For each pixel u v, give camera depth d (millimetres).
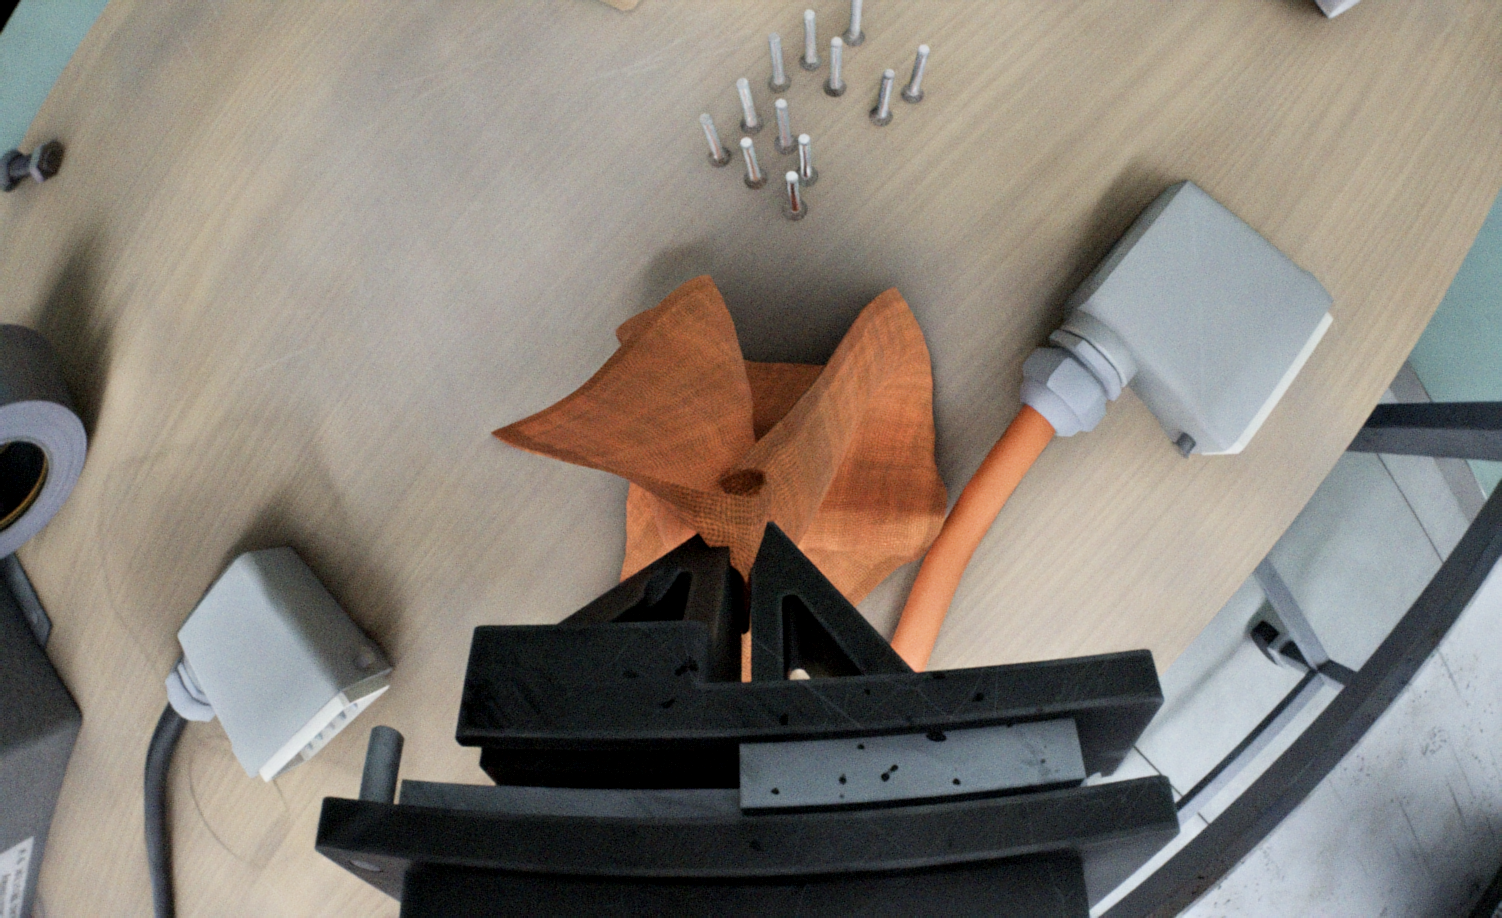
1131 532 282
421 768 297
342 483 290
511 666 99
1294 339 233
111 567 298
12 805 255
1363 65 264
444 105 278
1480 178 264
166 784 290
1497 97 260
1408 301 272
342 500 290
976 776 90
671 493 139
